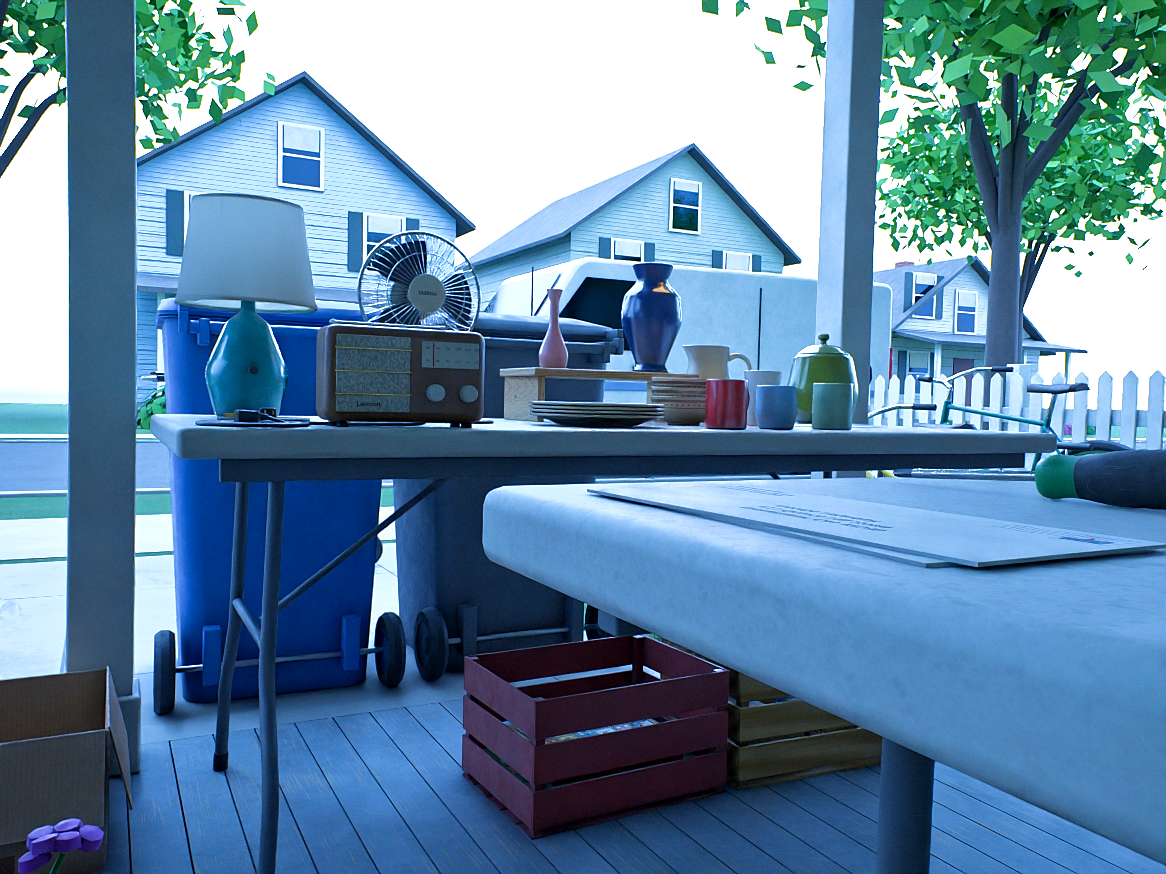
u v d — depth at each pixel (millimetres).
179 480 2336
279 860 1602
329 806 1810
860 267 2823
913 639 250
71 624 1896
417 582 2847
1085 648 212
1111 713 202
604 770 1759
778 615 299
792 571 300
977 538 345
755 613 310
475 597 2697
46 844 688
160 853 1622
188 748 2091
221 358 1810
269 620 1515
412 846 1657
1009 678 224
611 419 1724
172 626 3161
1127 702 199
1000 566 303
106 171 1891
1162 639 211
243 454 1329
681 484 574
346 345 1427
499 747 1806
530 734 1693
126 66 1900
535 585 2783
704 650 339
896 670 255
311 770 1980
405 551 2948
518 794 1734
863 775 2023
